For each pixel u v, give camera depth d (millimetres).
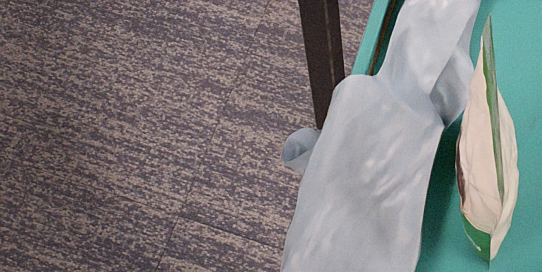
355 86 1192
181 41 2269
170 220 2146
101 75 2244
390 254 1124
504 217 1078
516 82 1215
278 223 2145
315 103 2091
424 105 1175
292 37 2273
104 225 2142
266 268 2115
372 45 1211
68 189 2165
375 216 1142
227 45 2267
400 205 1149
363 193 1152
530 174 1179
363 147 1174
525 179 1178
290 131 2206
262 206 2156
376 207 1147
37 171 2177
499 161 998
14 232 2137
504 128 1062
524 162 1184
